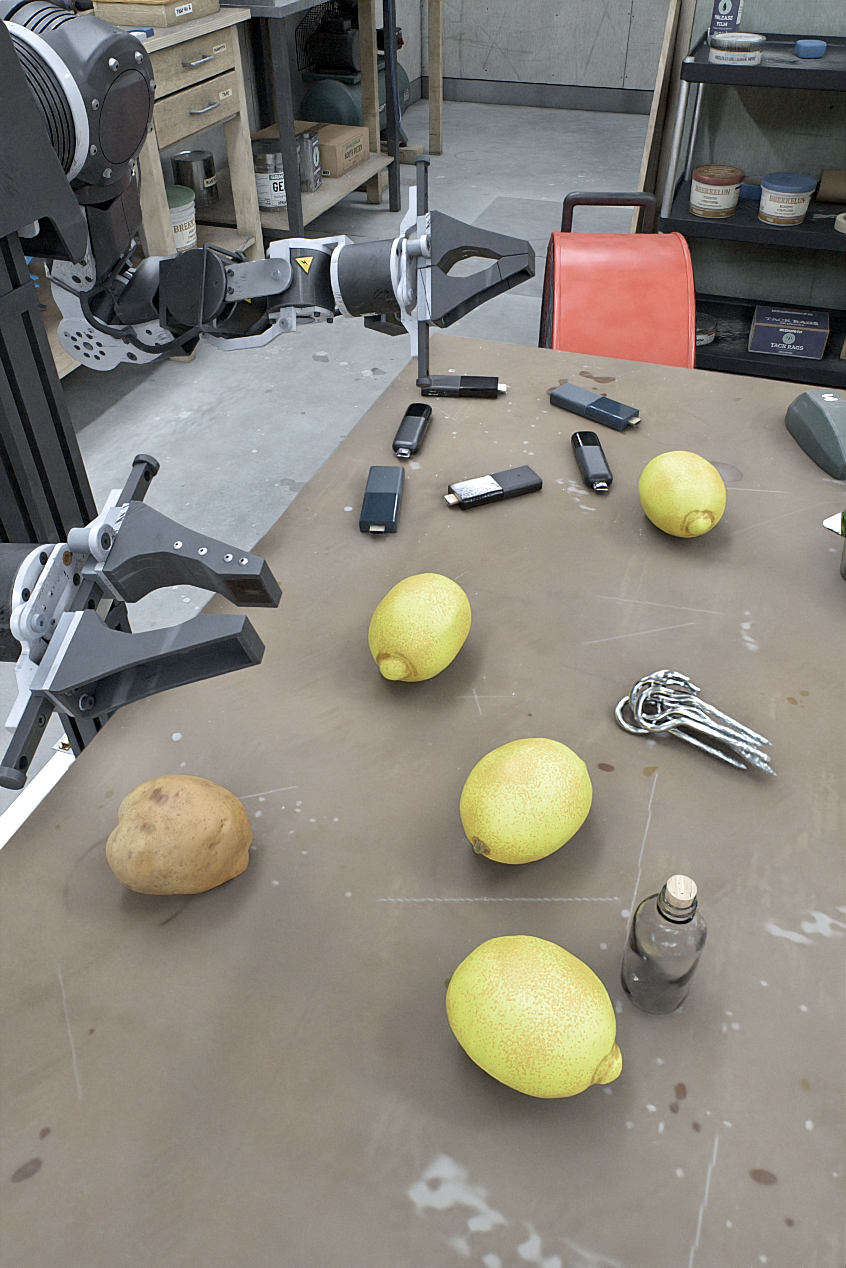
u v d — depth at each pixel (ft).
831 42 8.023
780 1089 1.665
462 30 17.852
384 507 2.988
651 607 2.674
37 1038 1.751
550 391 3.676
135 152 2.365
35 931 1.919
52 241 2.205
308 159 11.626
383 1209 1.529
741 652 2.528
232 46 9.365
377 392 9.339
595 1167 1.573
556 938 1.893
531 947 1.637
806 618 2.630
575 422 3.488
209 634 1.290
